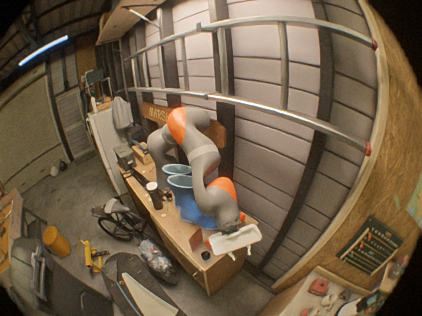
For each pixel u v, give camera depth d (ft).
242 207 3.922
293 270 2.716
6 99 4.141
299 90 1.827
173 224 3.285
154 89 3.650
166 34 2.933
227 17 1.892
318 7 0.660
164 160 3.817
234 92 2.707
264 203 3.265
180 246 2.832
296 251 2.913
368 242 1.054
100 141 6.081
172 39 2.402
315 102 1.687
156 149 3.585
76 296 2.085
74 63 9.461
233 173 3.684
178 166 3.259
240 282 4.542
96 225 6.901
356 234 1.290
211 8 1.725
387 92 0.523
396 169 0.646
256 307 3.533
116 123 5.683
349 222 1.443
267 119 2.456
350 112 1.294
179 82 3.771
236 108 2.856
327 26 0.667
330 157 1.793
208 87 3.139
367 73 0.798
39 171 10.152
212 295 4.226
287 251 3.158
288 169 2.502
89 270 4.677
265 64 2.005
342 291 1.322
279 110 1.653
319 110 1.451
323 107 1.391
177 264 5.402
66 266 4.456
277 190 2.860
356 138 1.052
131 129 6.240
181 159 4.824
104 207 4.996
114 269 4.135
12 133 6.452
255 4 1.443
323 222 2.168
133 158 5.001
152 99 5.201
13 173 7.339
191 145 2.284
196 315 3.554
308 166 1.861
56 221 6.724
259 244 3.955
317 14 0.753
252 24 1.389
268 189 3.036
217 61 2.275
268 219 3.339
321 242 1.956
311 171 1.844
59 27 4.282
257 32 1.773
